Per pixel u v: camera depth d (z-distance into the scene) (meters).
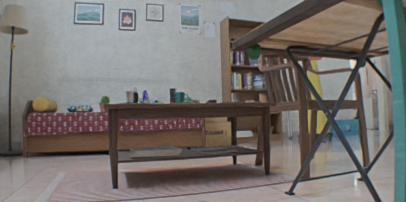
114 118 1.385
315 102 1.590
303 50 1.230
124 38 3.686
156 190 1.346
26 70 3.274
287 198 1.153
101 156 2.686
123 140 2.851
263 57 2.012
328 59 4.747
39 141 2.590
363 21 0.928
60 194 1.237
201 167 1.983
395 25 0.452
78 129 2.688
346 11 0.841
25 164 2.110
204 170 1.863
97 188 1.376
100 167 2.045
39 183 1.465
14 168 1.907
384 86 5.186
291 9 0.885
